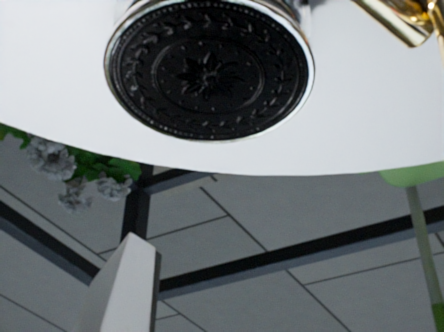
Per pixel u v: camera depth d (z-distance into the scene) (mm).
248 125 320
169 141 421
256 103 308
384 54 358
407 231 1113
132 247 131
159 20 271
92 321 114
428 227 1102
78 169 1218
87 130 415
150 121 320
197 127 322
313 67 289
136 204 1476
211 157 432
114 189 1216
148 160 437
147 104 311
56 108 400
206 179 1730
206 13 268
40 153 1078
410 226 1111
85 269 1267
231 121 318
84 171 1215
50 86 386
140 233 1447
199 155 431
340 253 1176
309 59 285
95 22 347
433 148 418
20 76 380
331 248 1168
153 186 1491
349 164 433
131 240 133
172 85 300
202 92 302
